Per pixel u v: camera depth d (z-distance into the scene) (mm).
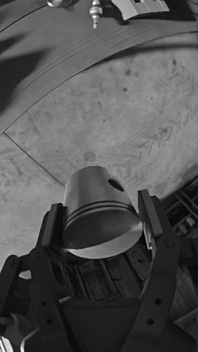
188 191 2477
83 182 107
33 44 143
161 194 2251
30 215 1463
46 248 80
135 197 1986
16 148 979
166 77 1008
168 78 1019
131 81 958
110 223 82
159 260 57
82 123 1061
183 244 63
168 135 1471
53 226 87
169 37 735
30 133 955
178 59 902
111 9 128
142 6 104
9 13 83
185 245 62
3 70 152
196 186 2537
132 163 1537
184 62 933
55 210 98
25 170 1123
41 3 89
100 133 1173
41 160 1127
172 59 894
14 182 1147
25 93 192
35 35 133
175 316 1590
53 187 1347
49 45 153
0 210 1264
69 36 152
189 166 2081
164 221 77
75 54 177
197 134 1661
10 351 937
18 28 112
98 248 92
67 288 70
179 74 1014
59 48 162
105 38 170
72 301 51
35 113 881
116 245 93
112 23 150
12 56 143
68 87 850
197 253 53
